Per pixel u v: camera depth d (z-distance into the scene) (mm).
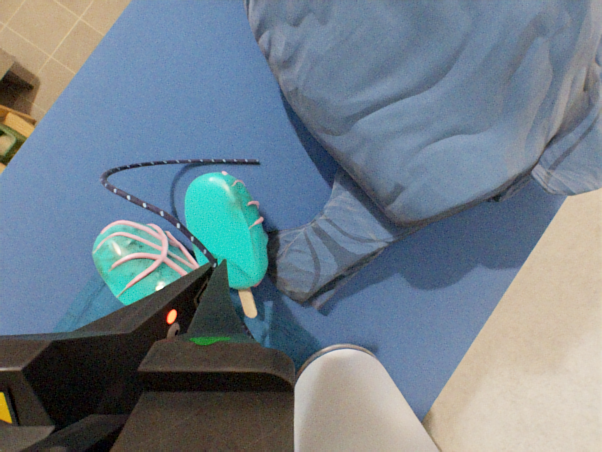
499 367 231
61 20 974
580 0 83
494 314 265
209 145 178
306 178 185
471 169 104
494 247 202
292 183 184
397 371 196
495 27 90
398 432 115
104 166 171
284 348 186
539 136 104
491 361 240
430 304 198
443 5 92
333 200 159
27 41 964
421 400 199
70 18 977
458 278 200
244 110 179
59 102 167
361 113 113
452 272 199
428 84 103
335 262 150
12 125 877
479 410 224
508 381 218
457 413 238
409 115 108
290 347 186
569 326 205
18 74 964
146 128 173
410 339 197
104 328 68
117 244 126
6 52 840
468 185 103
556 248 251
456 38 94
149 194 174
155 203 175
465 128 104
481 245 201
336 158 139
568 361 193
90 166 170
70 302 171
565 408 179
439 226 197
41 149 167
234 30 177
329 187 187
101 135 170
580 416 171
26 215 167
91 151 170
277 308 186
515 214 203
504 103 99
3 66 854
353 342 192
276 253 174
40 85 972
